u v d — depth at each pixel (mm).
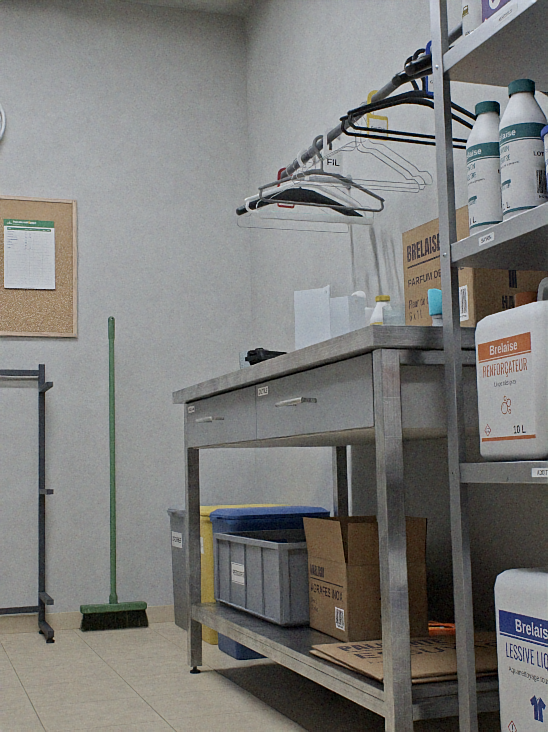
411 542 2481
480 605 2728
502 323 1742
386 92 2715
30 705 2841
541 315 1642
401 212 3201
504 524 2620
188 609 3254
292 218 3172
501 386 1741
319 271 3853
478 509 2742
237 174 4683
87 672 3293
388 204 3291
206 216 4613
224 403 2896
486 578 2700
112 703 2840
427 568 3013
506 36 1747
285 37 4243
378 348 1930
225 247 4627
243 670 3263
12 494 4209
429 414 1985
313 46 3938
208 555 3776
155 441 4429
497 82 1956
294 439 2536
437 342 1926
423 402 1983
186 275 4553
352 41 3581
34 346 4301
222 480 4510
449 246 1868
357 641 2423
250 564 2948
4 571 4168
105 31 4546
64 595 4236
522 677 1701
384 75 3330
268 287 4416
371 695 1956
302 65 4050
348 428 2058
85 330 4379
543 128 1629
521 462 1643
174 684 3073
